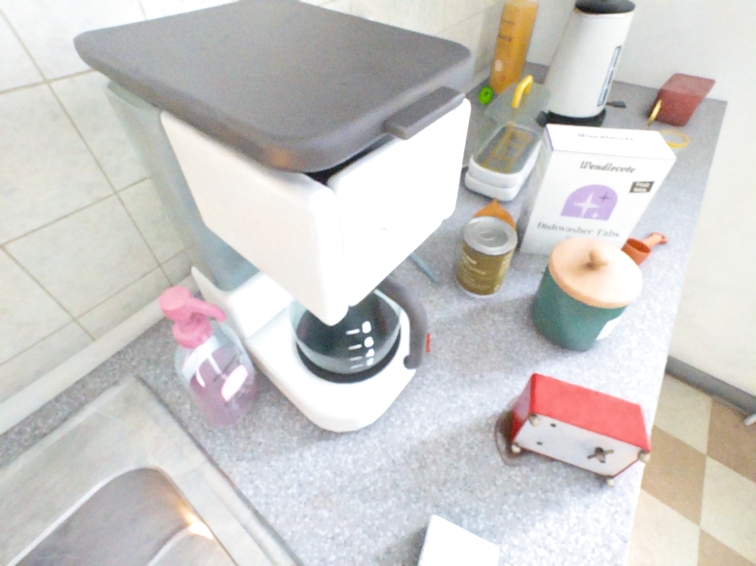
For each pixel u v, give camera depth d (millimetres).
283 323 453
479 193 710
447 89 216
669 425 1345
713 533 1136
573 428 340
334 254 215
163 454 392
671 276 565
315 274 220
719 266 1185
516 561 333
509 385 446
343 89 201
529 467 385
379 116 187
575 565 332
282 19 295
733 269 1167
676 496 1196
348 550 339
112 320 472
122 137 398
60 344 434
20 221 360
